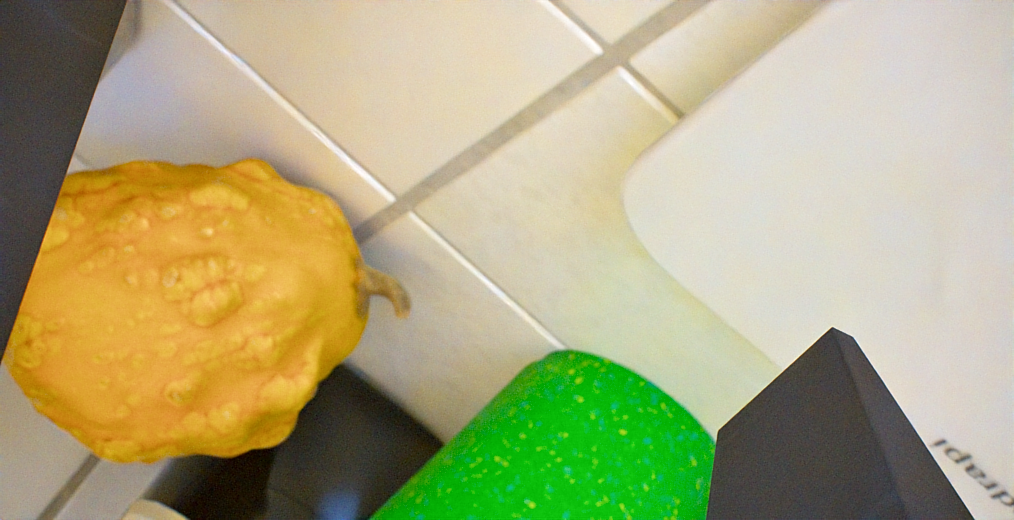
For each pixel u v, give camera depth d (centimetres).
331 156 53.0
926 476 13.4
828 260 41.1
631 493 50.9
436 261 54.0
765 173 40.3
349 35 48.6
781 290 42.7
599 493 50.6
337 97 50.9
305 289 52.1
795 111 38.4
